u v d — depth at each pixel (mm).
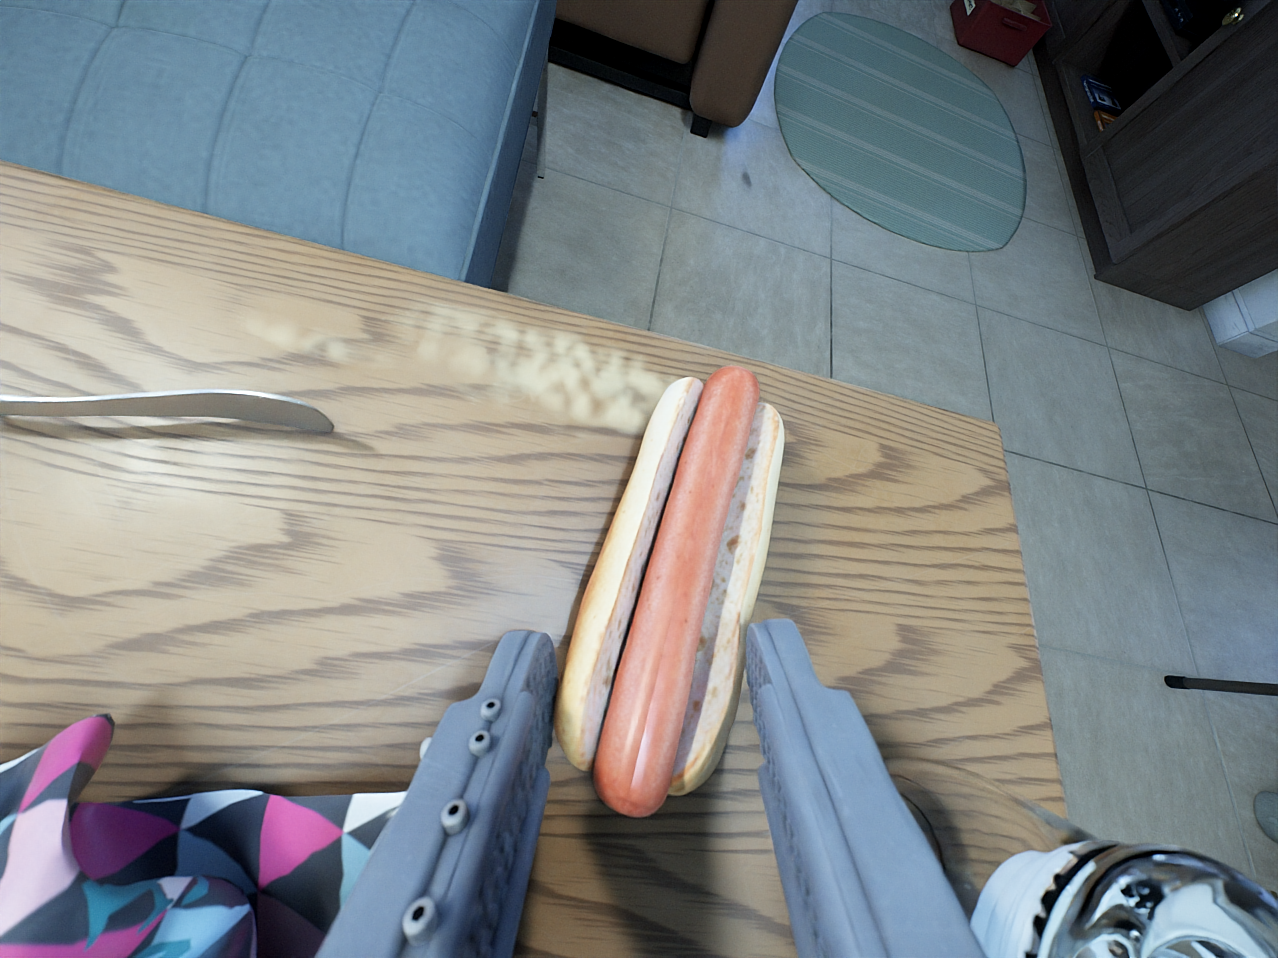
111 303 147
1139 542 1101
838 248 1231
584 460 163
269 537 134
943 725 158
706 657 124
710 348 193
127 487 131
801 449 185
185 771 113
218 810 111
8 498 124
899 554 178
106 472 131
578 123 1181
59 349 139
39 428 131
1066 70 1727
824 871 60
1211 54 1258
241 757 116
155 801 110
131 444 135
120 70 414
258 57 439
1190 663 1012
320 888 101
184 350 147
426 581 139
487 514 150
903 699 158
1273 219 1196
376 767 121
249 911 95
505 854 81
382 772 121
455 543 145
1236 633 1069
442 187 460
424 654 133
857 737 77
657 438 139
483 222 500
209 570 128
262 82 432
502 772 78
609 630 115
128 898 78
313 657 127
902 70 1614
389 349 162
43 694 113
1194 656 1021
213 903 93
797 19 1589
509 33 570
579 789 129
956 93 1640
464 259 466
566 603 146
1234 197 1163
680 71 1348
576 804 128
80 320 143
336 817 104
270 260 164
